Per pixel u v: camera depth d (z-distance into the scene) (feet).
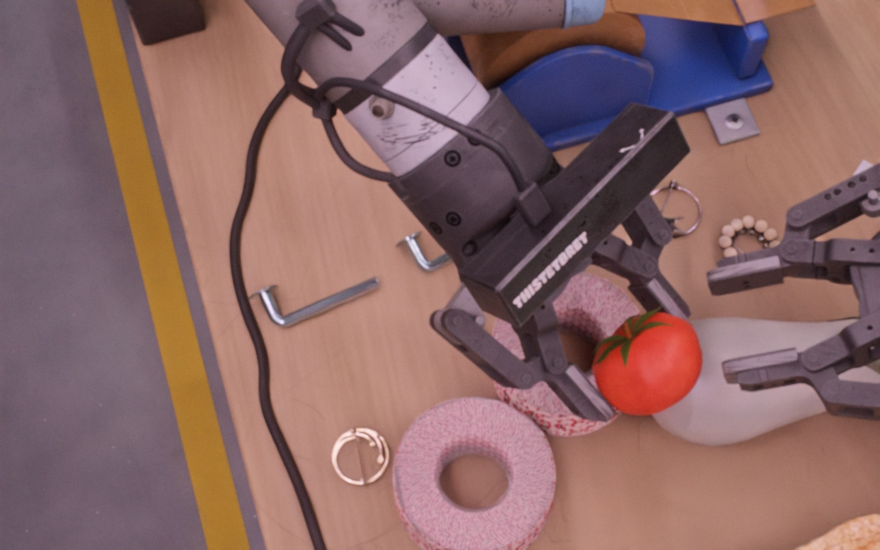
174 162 2.961
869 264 2.170
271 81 3.039
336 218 2.907
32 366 5.763
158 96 3.025
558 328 2.791
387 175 2.215
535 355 2.284
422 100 2.111
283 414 2.739
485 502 2.668
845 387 2.117
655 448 2.709
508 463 2.628
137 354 5.782
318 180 2.943
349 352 2.790
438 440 2.579
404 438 2.578
